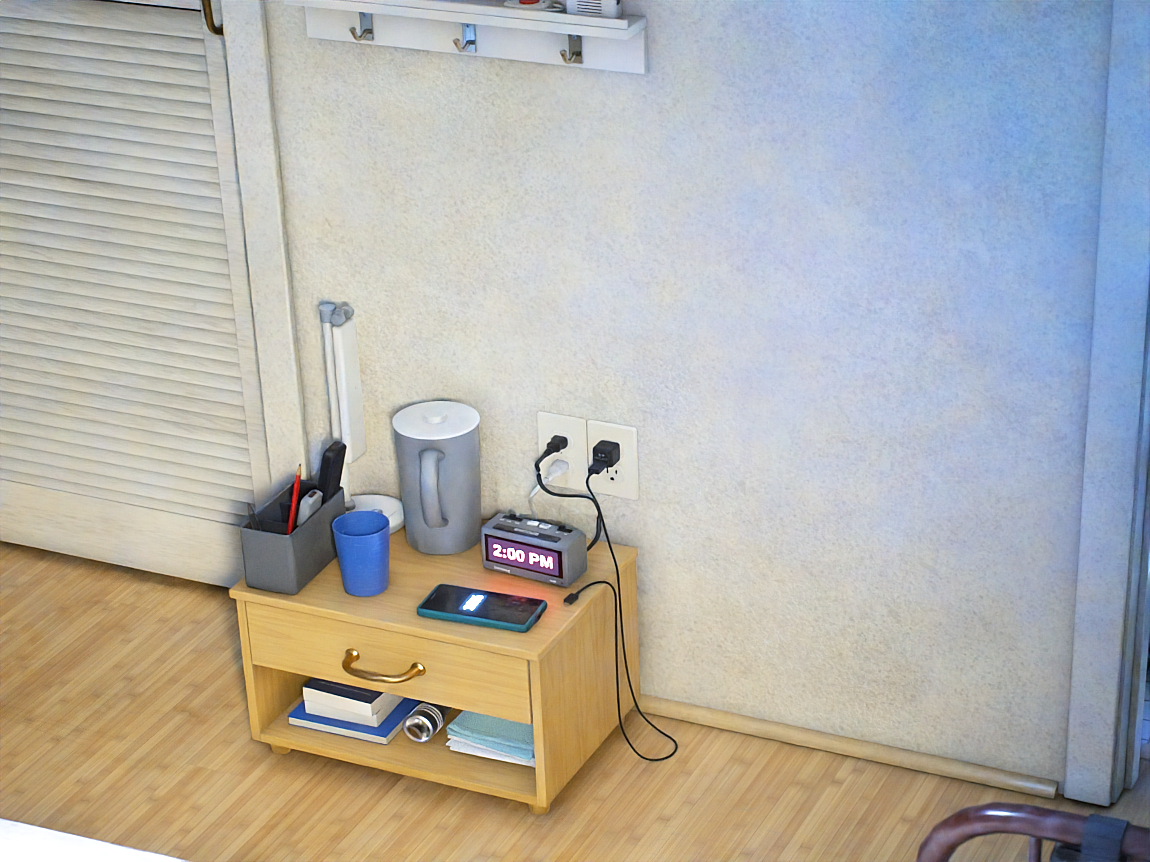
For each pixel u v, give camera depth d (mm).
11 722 3700
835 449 3360
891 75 3093
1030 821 1968
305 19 3405
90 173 3762
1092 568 3263
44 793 3534
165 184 3713
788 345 3320
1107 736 3365
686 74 3207
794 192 3217
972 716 3458
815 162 3187
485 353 3525
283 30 3427
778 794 3475
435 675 3388
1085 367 3158
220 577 4005
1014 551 3317
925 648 3441
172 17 3591
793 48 3130
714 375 3387
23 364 3982
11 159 3817
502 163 3377
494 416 3567
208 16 3491
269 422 3720
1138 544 3260
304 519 3451
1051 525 3277
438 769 3479
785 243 3255
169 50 3601
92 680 3796
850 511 3393
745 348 3349
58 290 3885
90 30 3652
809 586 3474
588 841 3392
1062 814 1966
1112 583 3260
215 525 3961
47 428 4031
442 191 3436
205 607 3979
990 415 3243
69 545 4111
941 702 3469
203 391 3860
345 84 3424
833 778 3505
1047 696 3394
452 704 3398
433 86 3368
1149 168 2994
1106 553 3245
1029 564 3316
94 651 3871
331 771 3560
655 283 3362
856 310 3255
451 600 3397
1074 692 3356
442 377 3574
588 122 3296
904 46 3069
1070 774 3416
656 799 3474
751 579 3509
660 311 3378
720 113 3211
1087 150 3032
